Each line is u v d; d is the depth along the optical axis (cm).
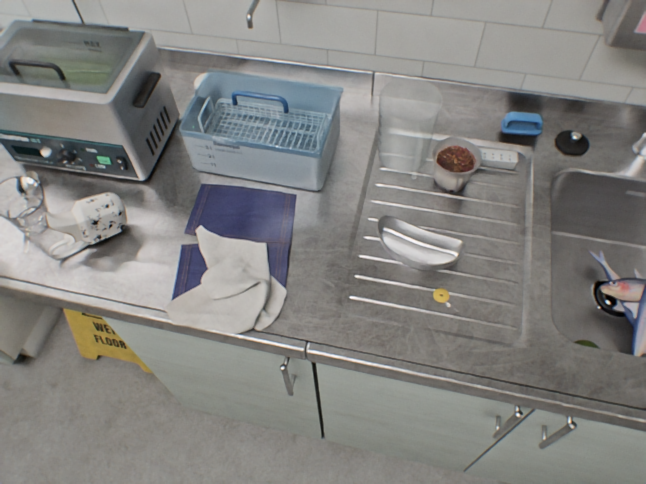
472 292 87.5
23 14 117.7
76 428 165.7
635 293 98.2
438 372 79.6
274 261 90.6
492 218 95.3
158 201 99.7
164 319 86.1
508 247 92.1
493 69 101.9
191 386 134.1
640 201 102.8
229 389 127.7
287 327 84.5
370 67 108.3
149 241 94.8
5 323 161.0
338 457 158.2
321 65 110.5
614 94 100.1
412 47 102.0
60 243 90.4
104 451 161.5
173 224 96.6
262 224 95.3
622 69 95.4
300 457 158.6
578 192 104.7
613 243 113.1
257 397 127.8
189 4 105.5
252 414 144.7
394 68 107.1
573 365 79.3
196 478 156.3
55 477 157.8
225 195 99.5
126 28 95.1
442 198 98.5
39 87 88.0
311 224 95.5
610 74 96.8
